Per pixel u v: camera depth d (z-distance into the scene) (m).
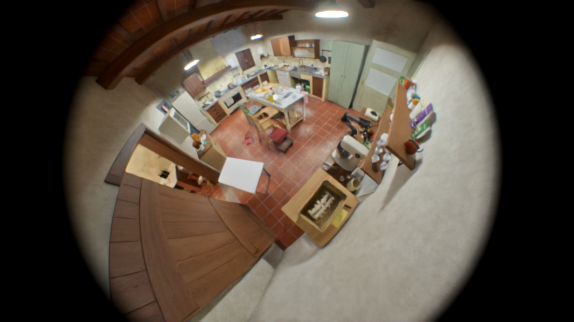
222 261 0.468
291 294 0.333
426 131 0.253
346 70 1.689
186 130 1.358
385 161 0.615
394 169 0.472
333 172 1.052
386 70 1.084
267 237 1.334
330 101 2.953
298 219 0.744
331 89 2.505
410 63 0.616
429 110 0.211
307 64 2.600
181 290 0.143
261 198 2.066
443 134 0.140
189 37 0.800
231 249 0.646
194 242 0.437
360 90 1.986
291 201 0.816
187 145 1.644
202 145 1.740
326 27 1.199
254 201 2.064
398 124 0.392
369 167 0.634
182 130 1.293
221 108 3.180
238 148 2.751
